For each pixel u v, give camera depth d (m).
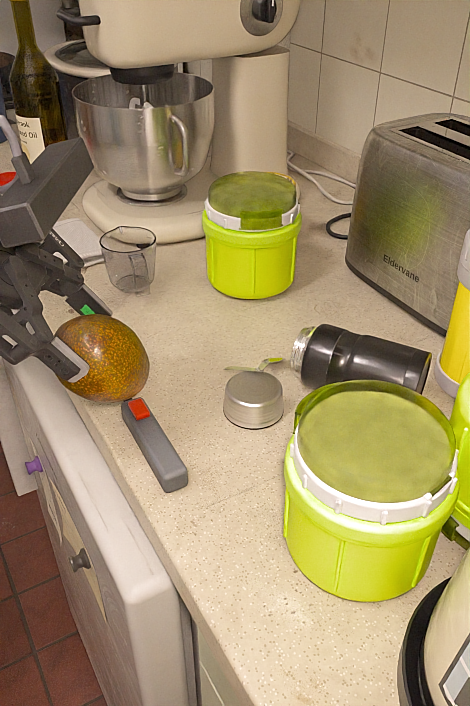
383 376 0.598
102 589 0.670
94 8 0.788
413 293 0.756
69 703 1.286
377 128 0.761
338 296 0.819
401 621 0.464
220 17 0.839
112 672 0.888
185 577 0.494
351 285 0.840
